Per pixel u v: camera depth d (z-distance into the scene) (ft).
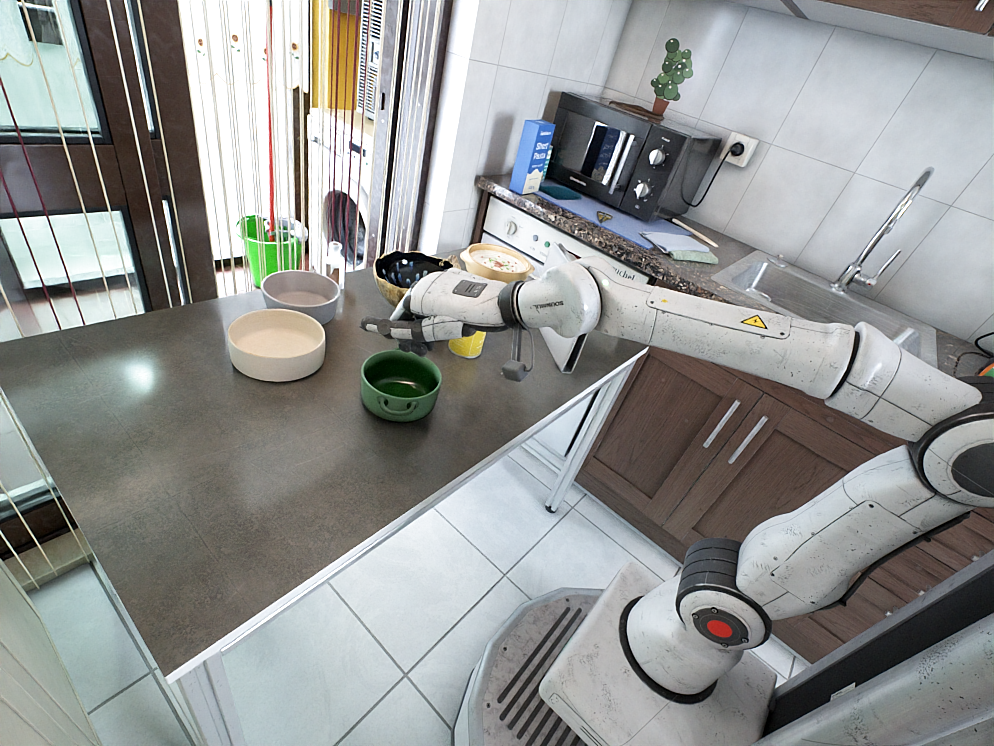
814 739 1.521
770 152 4.861
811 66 4.434
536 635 3.461
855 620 4.120
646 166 4.576
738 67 4.783
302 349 2.929
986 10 3.015
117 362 2.520
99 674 3.369
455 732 3.313
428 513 5.086
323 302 3.405
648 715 2.258
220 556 1.863
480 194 5.068
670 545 5.335
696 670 2.199
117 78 2.669
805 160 4.704
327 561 1.951
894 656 1.844
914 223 4.362
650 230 4.744
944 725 1.233
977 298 4.272
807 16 4.182
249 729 3.332
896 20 3.381
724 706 2.377
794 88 4.566
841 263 4.809
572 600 3.748
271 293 3.239
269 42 2.762
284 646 3.783
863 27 3.933
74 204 2.837
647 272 4.051
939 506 1.500
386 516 2.183
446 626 4.208
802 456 3.922
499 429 2.833
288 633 3.862
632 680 2.367
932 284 4.430
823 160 4.616
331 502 2.171
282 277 3.294
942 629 1.704
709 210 5.409
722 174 5.202
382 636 4.016
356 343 3.156
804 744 1.552
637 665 2.427
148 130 2.904
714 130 5.105
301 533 2.019
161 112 2.997
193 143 3.219
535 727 3.002
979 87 3.837
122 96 2.727
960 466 1.374
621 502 5.570
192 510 1.982
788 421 3.872
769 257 4.949
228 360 2.735
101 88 2.644
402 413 2.457
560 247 3.710
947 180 4.133
